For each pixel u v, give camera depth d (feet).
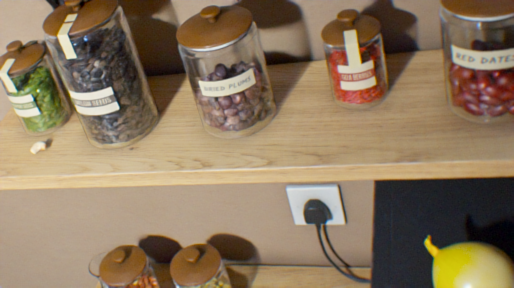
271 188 3.851
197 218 4.165
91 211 4.405
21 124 3.572
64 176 3.093
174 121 3.185
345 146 2.697
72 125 3.418
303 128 2.866
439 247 2.852
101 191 4.266
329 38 2.759
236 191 3.941
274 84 3.195
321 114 2.907
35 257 4.872
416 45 3.095
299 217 3.875
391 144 2.630
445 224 2.940
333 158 2.660
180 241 4.333
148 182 2.963
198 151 2.946
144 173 2.938
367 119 2.793
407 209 3.070
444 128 2.617
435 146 2.551
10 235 4.802
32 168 3.209
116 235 4.476
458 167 2.468
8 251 4.921
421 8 2.986
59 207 4.472
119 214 4.345
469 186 3.075
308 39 3.232
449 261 2.468
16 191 4.499
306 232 3.976
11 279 5.121
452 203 3.023
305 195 3.765
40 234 4.698
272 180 2.755
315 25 3.179
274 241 4.094
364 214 3.771
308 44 3.247
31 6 3.576
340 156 2.658
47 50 3.720
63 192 4.373
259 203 3.945
